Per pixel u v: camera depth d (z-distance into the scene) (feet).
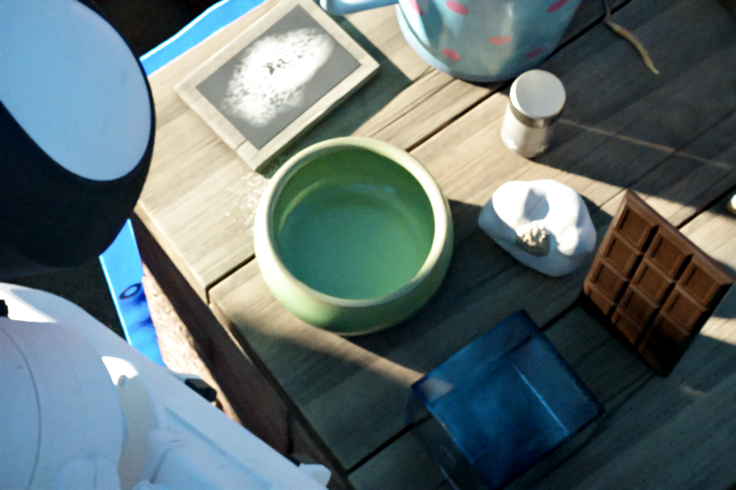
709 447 3.250
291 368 3.280
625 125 3.501
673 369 3.254
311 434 3.304
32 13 1.681
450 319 3.329
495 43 3.300
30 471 1.926
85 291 6.091
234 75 3.477
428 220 3.351
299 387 3.267
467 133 3.481
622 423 3.261
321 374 3.278
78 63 1.696
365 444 3.229
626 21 3.593
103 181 1.706
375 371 3.284
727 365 3.313
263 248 3.171
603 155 3.474
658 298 3.018
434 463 3.219
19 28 1.661
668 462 3.236
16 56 1.647
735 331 3.340
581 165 3.463
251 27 3.521
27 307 2.309
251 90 3.461
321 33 3.520
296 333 3.307
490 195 3.431
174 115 3.474
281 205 3.342
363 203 3.385
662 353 3.195
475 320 3.330
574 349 3.314
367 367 3.286
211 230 3.382
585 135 3.489
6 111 1.627
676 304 2.982
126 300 4.589
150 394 2.195
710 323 3.344
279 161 3.444
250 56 3.495
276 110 3.451
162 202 3.401
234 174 3.429
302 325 3.314
